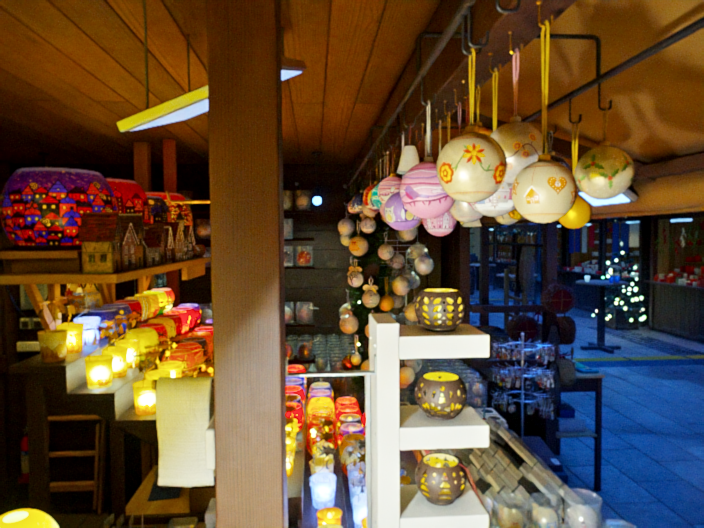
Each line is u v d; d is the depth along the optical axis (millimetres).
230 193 770
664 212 1876
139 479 2988
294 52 1491
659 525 3415
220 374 780
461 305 950
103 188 1528
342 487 1646
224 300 776
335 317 3806
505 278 4983
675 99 1274
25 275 1287
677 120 1395
